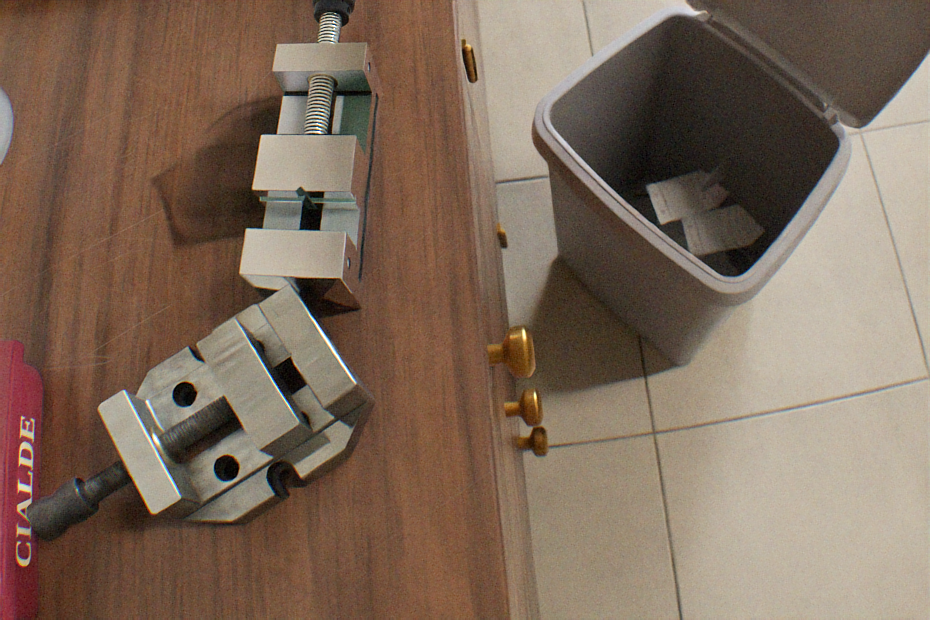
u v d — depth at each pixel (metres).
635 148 1.211
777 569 0.975
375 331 0.429
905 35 0.812
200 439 0.398
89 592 0.350
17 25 0.559
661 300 0.985
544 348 1.182
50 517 0.338
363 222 0.447
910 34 0.807
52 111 0.517
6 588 0.317
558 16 1.506
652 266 0.925
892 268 1.203
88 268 0.455
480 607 0.347
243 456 0.375
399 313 0.434
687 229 1.160
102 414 0.364
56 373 0.419
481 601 0.348
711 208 1.162
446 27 0.535
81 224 0.471
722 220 1.162
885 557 0.964
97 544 0.365
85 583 0.353
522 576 0.619
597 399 1.134
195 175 0.486
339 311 0.436
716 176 1.118
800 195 1.026
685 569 0.988
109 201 0.479
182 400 0.399
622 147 1.180
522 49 1.473
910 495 1.009
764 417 1.098
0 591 0.314
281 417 0.363
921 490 1.010
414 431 0.398
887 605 0.926
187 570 0.359
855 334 1.152
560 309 1.214
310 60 0.468
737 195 1.161
